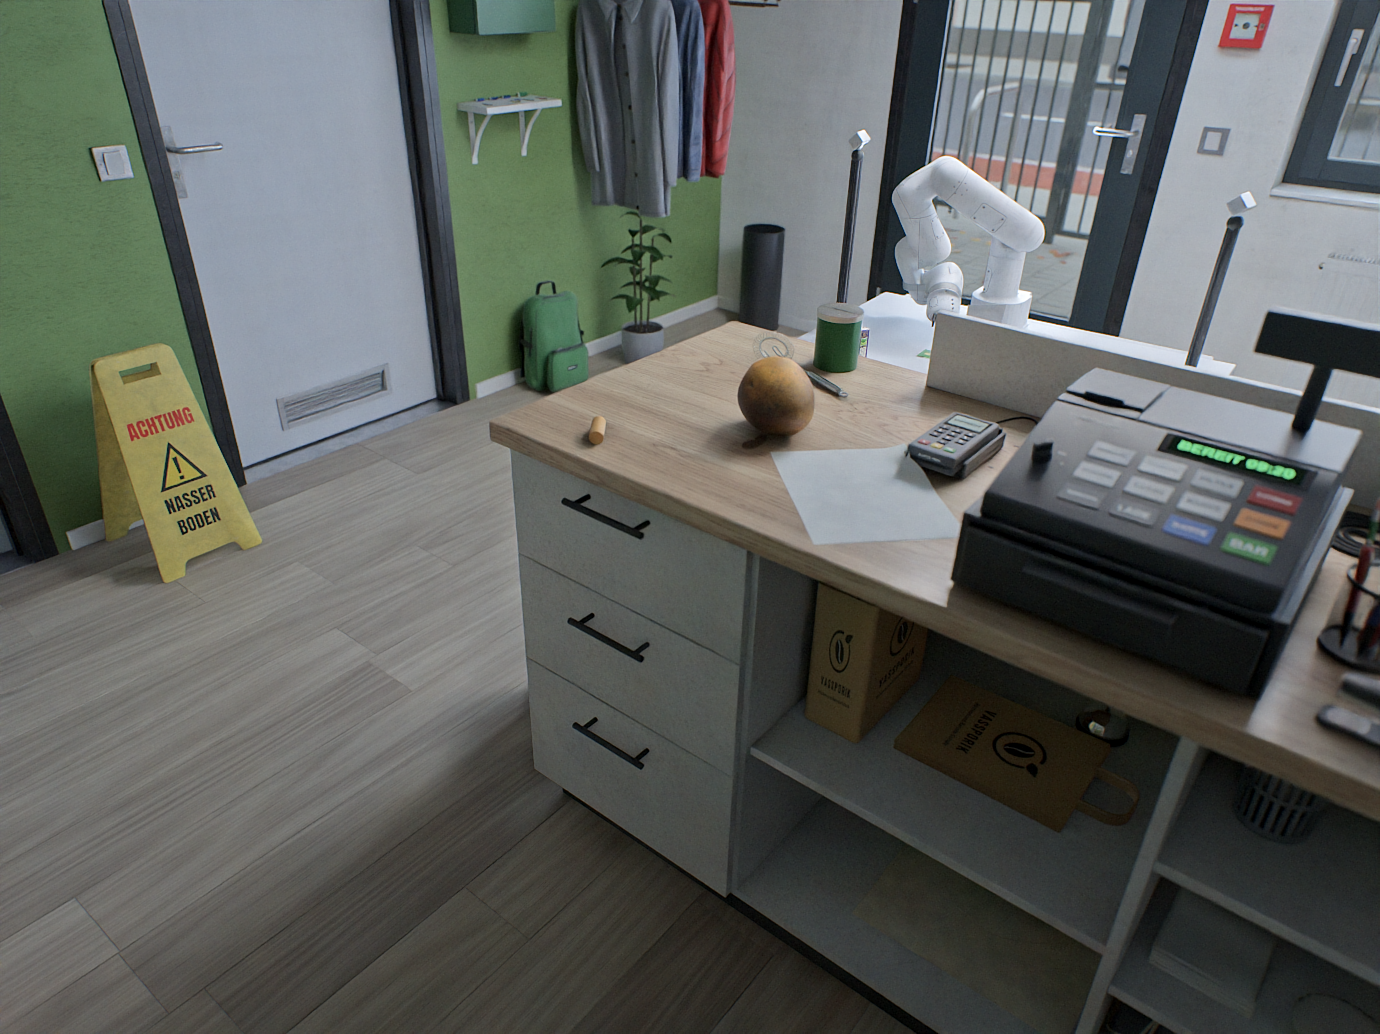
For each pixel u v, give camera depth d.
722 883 1.771
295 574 2.848
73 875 1.929
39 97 2.511
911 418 1.660
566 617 1.762
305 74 3.124
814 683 1.632
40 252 2.622
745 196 4.733
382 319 3.646
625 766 1.827
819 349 1.831
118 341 2.845
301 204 3.253
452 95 3.439
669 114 3.578
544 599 1.784
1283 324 1.158
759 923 1.851
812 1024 1.690
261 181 3.125
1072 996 1.617
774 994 1.736
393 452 3.546
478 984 1.740
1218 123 3.411
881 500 1.405
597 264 4.292
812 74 4.277
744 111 4.559
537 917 1.861
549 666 1.861
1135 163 3.617
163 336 2.938
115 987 1.728
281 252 3.254
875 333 2.311
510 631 2.633
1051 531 1.119
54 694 2.381
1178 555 1.040
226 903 1.877
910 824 1.481
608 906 1.885
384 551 2.966
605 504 1.568
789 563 1.307
